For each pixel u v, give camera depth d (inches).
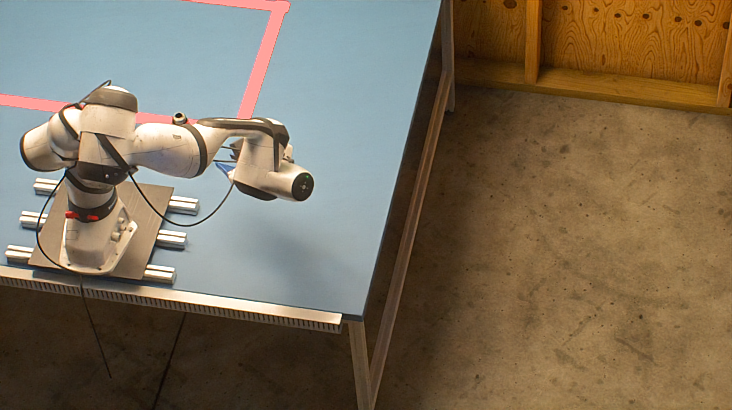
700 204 195.79
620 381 181.38
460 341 185.71
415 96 171.59
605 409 179.30
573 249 192.74
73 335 189.09
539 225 195.16
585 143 202.53
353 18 179.05
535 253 192.68
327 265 158.80
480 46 208.39
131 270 157.93
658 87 205.53
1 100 174.39
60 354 187.58
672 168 199.38
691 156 200.36
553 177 199.52
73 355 187.40
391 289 180.31
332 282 157.53
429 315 188.11
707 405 178.94
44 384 185.21
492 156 202.06
